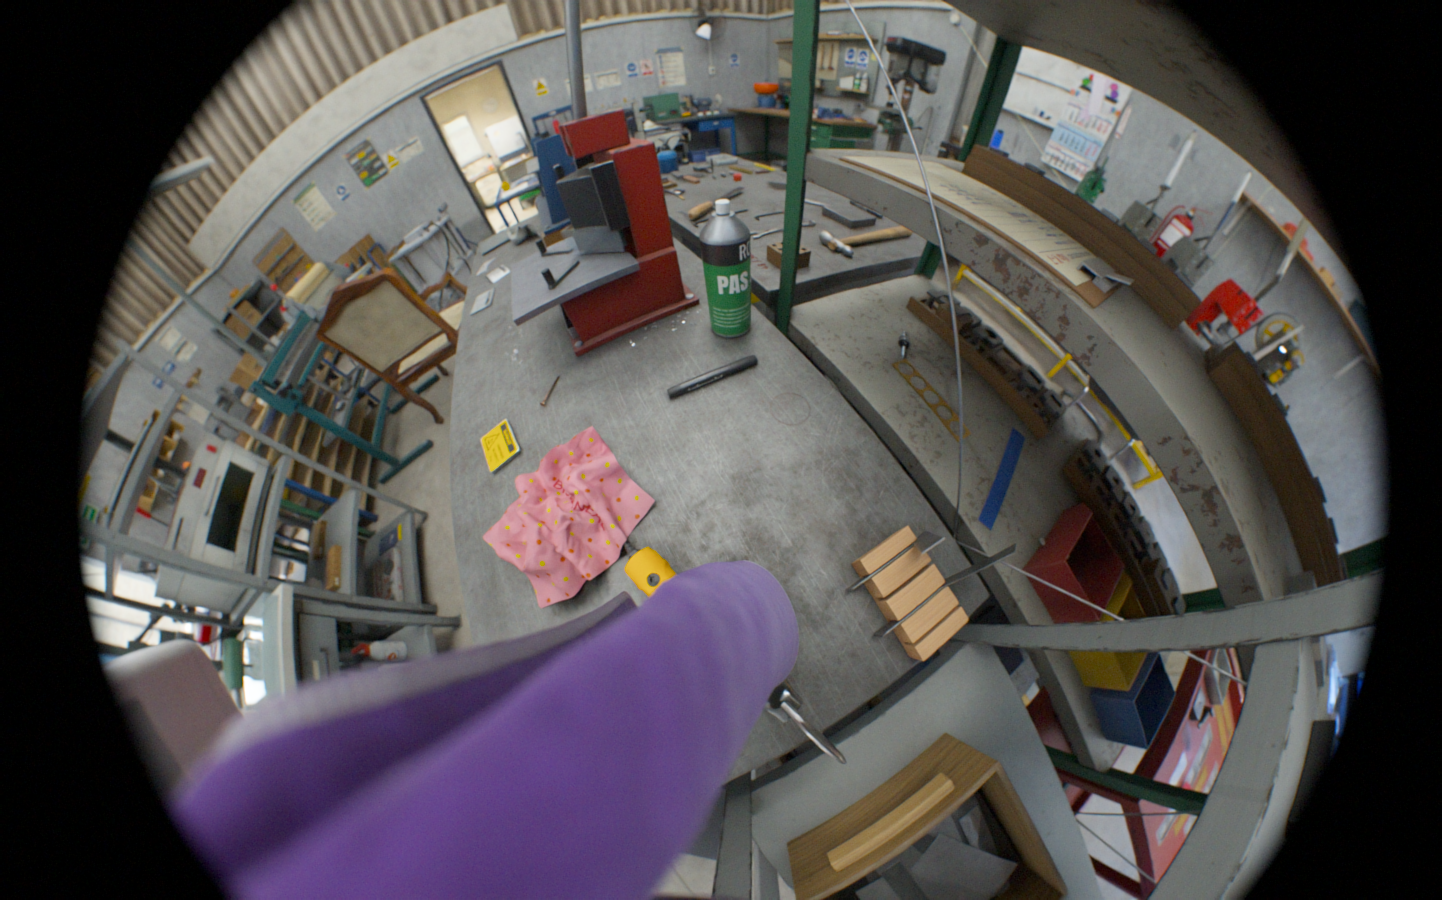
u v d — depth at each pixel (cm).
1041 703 44.9
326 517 79.5
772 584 19.6
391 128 97.3
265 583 33.8
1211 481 7.5
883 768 25.9
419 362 118.0
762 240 59.9
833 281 55.3
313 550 69.5
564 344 47.8
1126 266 16.0
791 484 35.3
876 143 209.9
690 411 40.1
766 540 32.9
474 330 53.8
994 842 16.9
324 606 47.6
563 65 142.6
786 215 35.0
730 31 160.9
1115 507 32.5
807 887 15.3
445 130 232.1
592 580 31.6
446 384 168.8
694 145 295.3
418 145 131.6
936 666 31.0
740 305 40.0
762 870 28.1
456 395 45.3
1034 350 161.0
